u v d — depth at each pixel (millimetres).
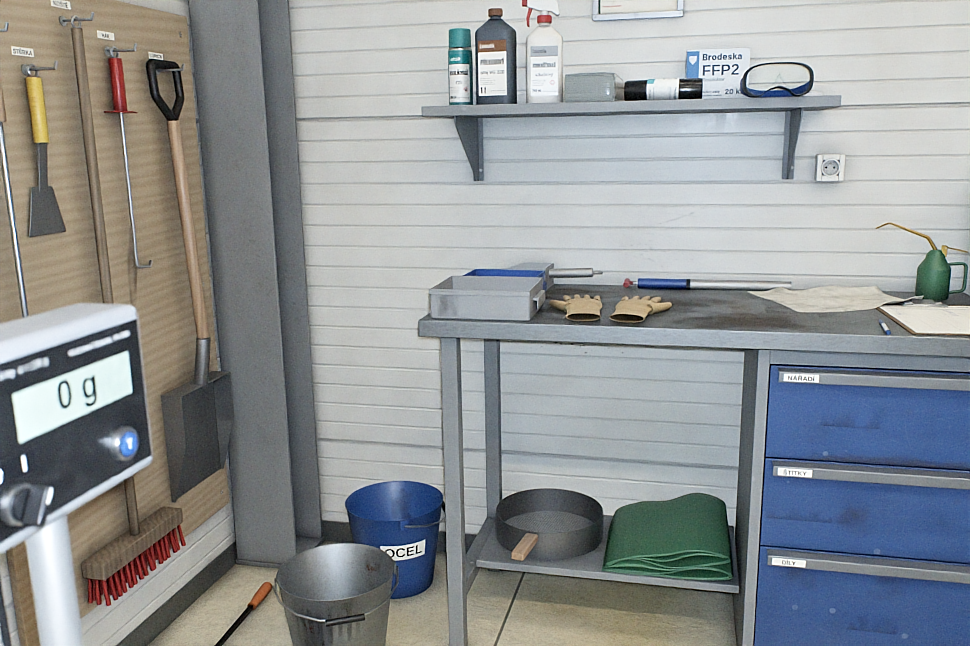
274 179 2584
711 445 2476
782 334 1805
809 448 1884
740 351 2396
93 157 1905
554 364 2530
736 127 2270
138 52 2112
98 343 696
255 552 2670
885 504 1872
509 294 1942
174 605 2375
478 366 2587
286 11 2462
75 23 1895
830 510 1903
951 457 1818
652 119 2315
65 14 1864
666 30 2258
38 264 1814
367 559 2230
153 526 2150
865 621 1940
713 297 2203
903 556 1888
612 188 2380
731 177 2301
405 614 2389
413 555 2436
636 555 2179
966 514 1837
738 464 2468
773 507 1931
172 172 2267
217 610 2425
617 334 1887
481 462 2654
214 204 2441
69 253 1903
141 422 755
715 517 2296
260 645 2253
